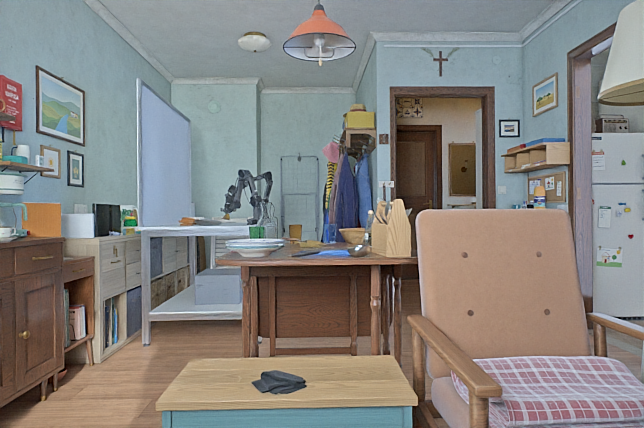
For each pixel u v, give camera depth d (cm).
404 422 106.4
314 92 575.8
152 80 466.5
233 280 319.2
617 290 347.2
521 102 407.4
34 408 200.8
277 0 338.2
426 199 589.4
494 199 404.9
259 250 152.3
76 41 314.2
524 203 390.8
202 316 296.7
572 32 329.9
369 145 442.3
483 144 411.6
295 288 232.8
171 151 367.9
